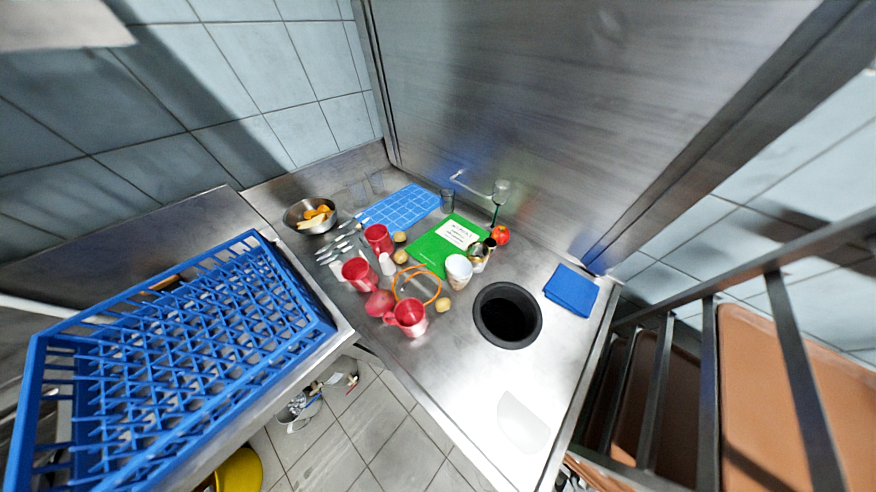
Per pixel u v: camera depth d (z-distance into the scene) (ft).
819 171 0.945
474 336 1.763
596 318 1.888
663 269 1.748
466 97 1.871
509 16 1.301
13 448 0.974
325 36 2.034
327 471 3.016
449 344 1.715
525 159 1.883
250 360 1.575
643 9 0.950
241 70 1.738
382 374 3.902
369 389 3.735
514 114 1.689
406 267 2.202
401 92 2.351
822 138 0.889
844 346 1.248
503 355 1.669
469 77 1.734
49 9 0.557
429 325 1.813
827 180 0.945
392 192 3.063
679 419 1.493
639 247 1.636
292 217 2.415
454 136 2.260
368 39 2.111
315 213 2.511
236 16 1.562
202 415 1.124
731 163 1.038
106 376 1.350
